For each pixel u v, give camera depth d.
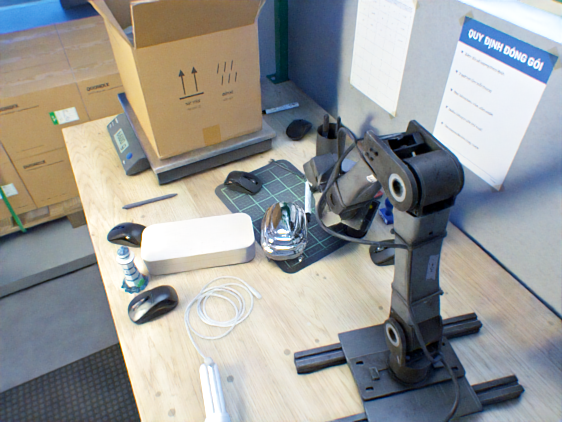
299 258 0.986
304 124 1.330
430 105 1.025
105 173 1.234
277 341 0.849
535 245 0.888
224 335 0.857
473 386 0.749
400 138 0.589
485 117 0.894
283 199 1.139
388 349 0.784
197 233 0.988
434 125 1.035
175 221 1.091
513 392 0.740
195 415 0.751
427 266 0.624
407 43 1.025
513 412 0.746
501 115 0.857
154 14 0.861
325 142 1.174
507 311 0.888
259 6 1.020
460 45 0.890
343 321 0.878
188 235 0.984
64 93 1.762
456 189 0.550
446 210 0.569
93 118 1.882
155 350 0.840
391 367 0.745
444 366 0.754
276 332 0.863
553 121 0.766
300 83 1.583
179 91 1.052
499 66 0.825
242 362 0.819
